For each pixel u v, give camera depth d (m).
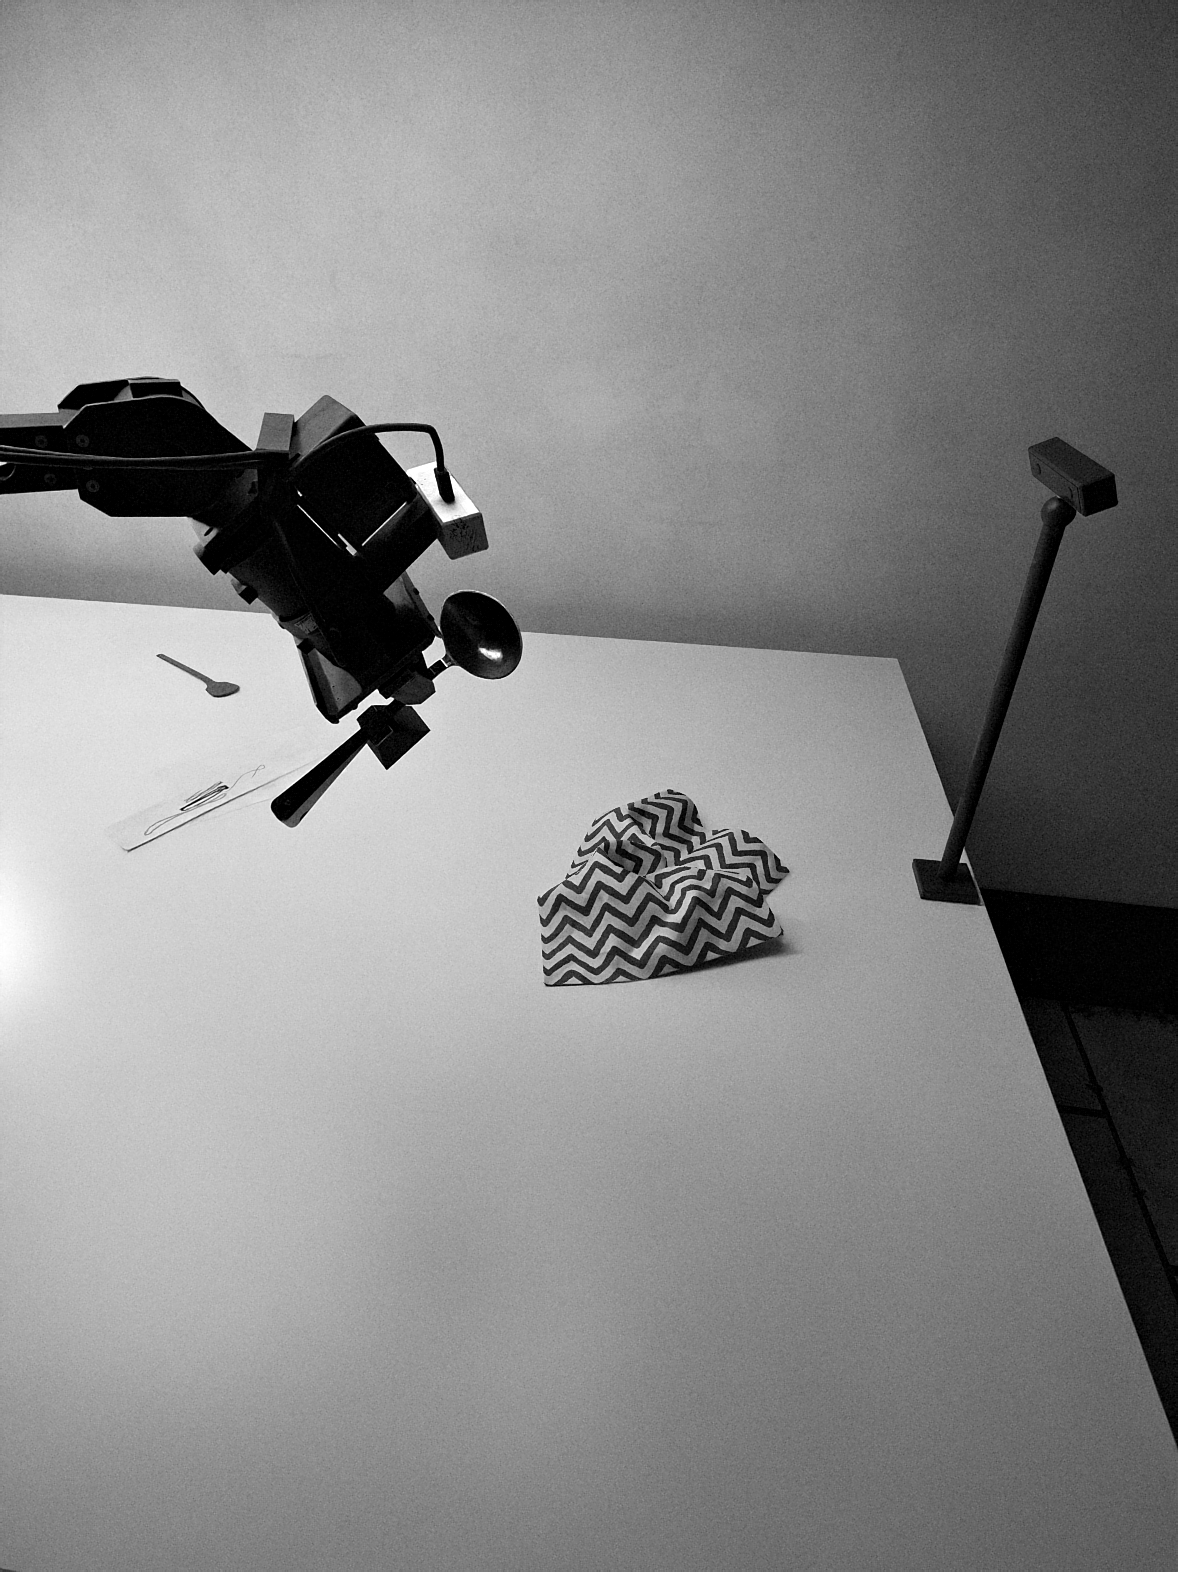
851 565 1.538
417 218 1.354
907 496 1.464
